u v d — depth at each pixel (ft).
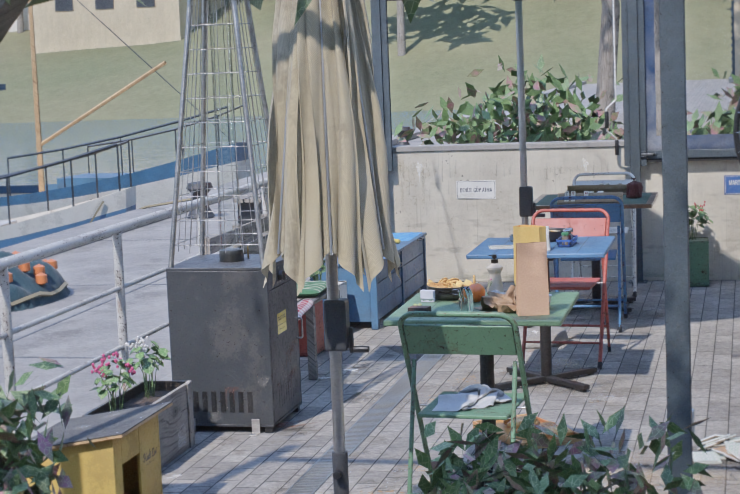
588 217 32.872
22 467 13.552
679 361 15.312
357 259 17.763
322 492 21.741
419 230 40.525
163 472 23.118
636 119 38.650
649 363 29.425
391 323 20.818
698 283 38.085
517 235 22.098
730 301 35.853
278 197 18.021
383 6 39.718
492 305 21.039
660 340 31.602
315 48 17.587
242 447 24.399
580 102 44.122
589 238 28.477
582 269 39.733
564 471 12.959
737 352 30.102
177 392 24.013
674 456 13.613
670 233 15.182
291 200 17.685
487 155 39.907
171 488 22.246
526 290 20.693
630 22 38.400
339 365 18.418
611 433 24.334
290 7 17.825
